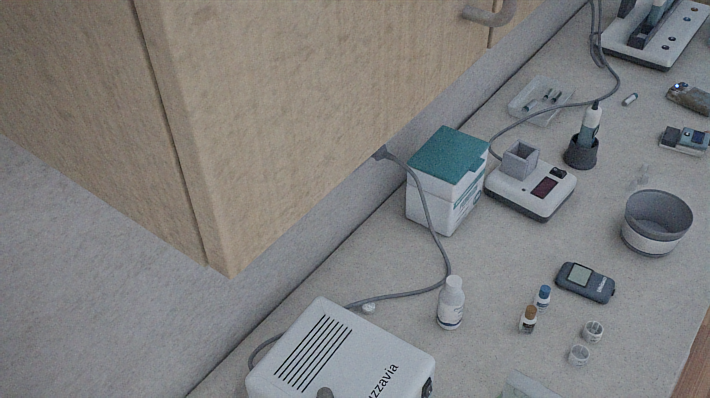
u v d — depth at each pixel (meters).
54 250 0.653
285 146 0.338
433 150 1.137
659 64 1.541
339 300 1.082
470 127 1.415
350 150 0.396
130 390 0.854
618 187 1.267
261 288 1.021
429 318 1.052
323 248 1.138
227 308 0.964
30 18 0.308
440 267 1.130
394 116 0.426
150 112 0.287
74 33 0.288
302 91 0.329
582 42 1.661
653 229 1.178
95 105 0.321
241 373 0.986
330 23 0.324
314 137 0.357
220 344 0.991
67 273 0.680
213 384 0.974
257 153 0.320
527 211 1.198
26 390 0.702
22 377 0.689
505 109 1.460
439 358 0.998
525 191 1.192
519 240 1.171
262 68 0.296
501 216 1.216
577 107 1.459
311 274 1.125
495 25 0.434
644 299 1.070
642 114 1.435
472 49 0.485
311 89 0.335
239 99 0.292
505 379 0.969
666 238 1.087
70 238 0.663
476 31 0.477
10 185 0.581
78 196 0.649
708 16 1.743
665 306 1.059
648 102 1.467
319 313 0.943
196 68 0.262
